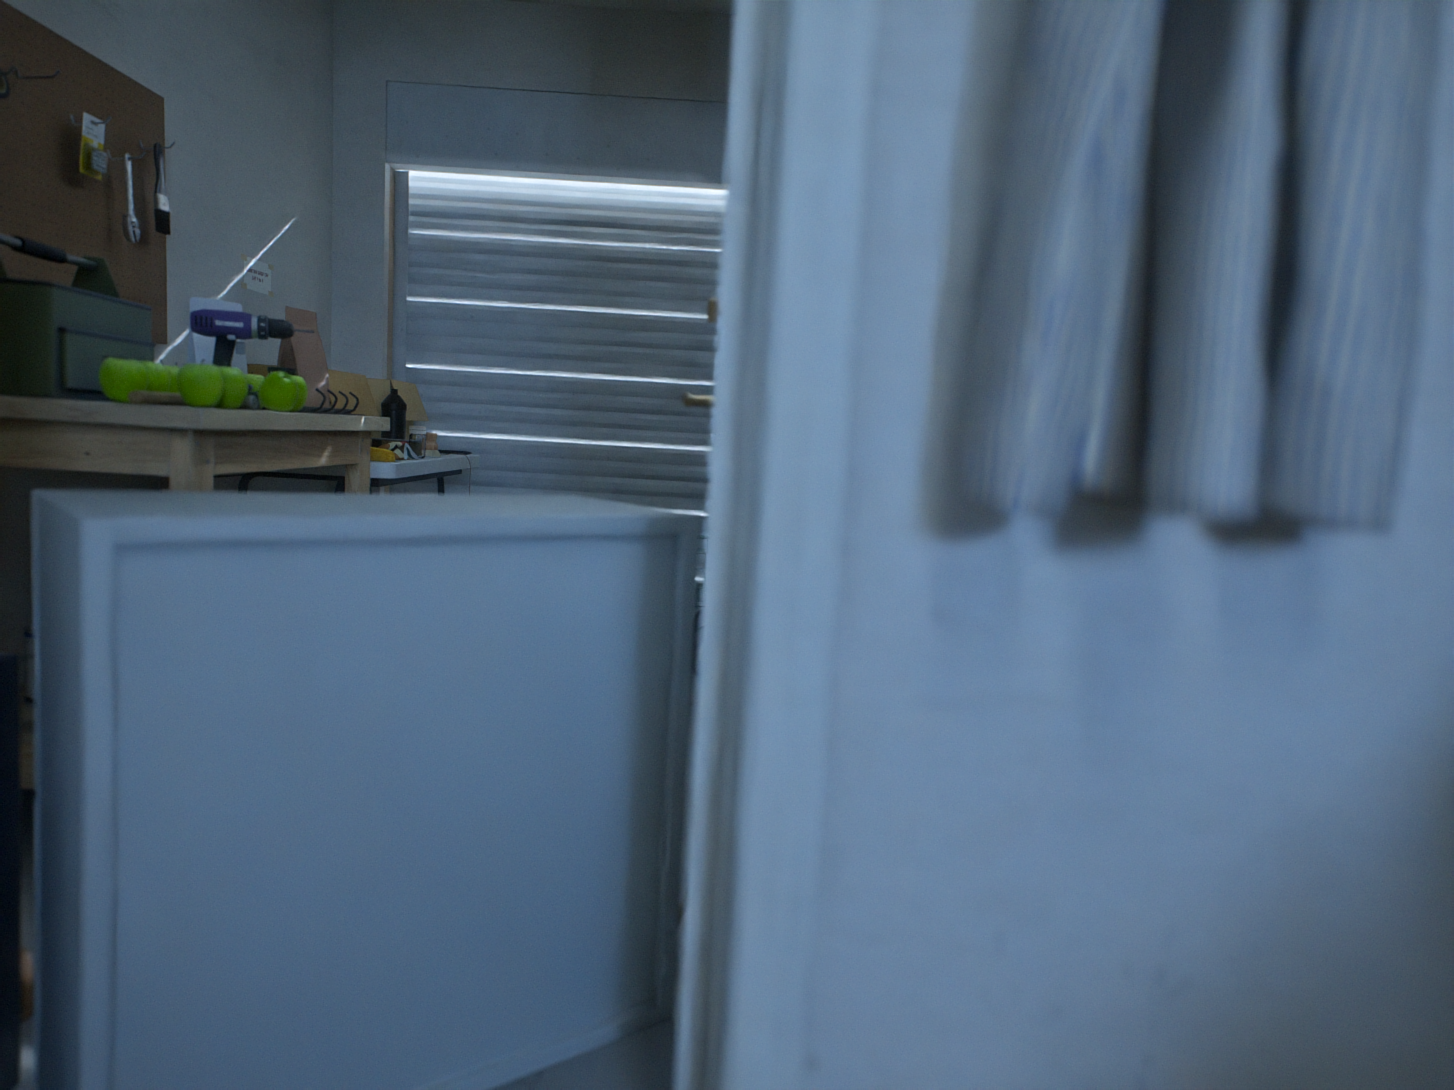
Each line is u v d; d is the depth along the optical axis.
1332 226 0.690
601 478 4.324
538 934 1.440
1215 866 0.860
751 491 0.900
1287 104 0.721
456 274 4.260
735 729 0.923
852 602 0.838
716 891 1.019
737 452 0.972
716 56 3.997
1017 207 0.682
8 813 1.312
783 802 0.840
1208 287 0.647
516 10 3.985
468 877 1.361
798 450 0.811
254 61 3.373
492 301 4.272
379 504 1.378
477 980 1.389
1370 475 0.707
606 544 1.431
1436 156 0.798
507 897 1.402
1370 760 0.849
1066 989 0.872
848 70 0.777
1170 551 0.832
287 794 1.202
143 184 2.736
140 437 1.926
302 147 3.767
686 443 4.310
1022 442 0.681
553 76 4.009
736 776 0.928
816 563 0.818
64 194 2.424
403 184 4.168
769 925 0.853
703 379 4.290
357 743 1.246
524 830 1.405
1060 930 0.867
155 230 2.801
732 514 0.979
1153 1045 0.877
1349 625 0.837
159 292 2.834
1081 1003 0.873
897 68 0.793
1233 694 0.844
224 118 3.196
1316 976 0.869
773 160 0.870
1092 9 0.631
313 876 1.233
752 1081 0.869
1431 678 0.841
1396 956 0.867
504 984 1.416
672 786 1.535
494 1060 1.421
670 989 1.581
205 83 3.076
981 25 0.789
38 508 1.263
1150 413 0.763
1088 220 0.642
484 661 1.337
